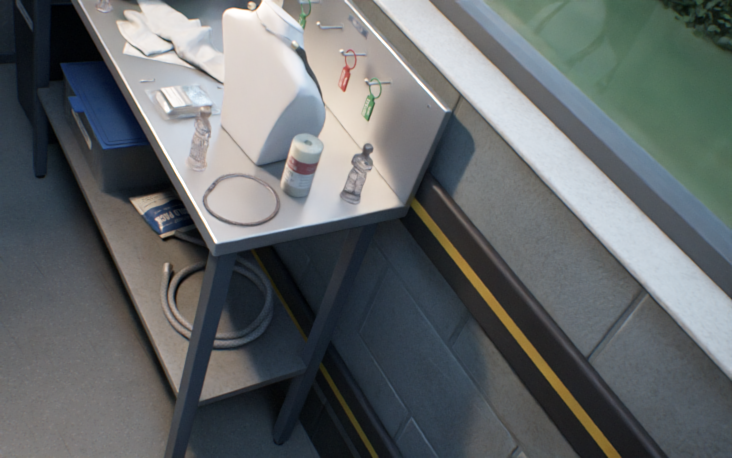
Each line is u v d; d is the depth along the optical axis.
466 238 1.324
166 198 1.975
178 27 1.575
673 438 1.075
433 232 1.395
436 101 1.298
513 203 1.253
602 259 1.123
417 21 1.402
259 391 2.081
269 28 1.246
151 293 1.777
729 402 0.994
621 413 1.115
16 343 1.975
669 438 1.081
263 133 1.335
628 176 1.178
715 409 1.013
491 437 1.402
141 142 1.901
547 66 1.336
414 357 1.558
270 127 1.314
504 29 1.393
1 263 2.137
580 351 1.189
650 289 1.040
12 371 1.916
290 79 1.236
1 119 2.545
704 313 1.030
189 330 1.726
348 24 1.469
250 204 1.306
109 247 1.851
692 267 1.098
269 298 1.826
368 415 1.702
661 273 1.067
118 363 2.018
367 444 1.722
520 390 1.315
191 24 1.591
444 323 1.459
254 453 1.946
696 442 1.046
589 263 1.144
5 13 2.638
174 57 1.548
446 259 1.379
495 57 1.364
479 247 1.301
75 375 1.958
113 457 1.833
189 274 1.850
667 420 1.078
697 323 1.011
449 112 1.289
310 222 1.317
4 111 2.577
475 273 1.321
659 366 1.073
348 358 1.778
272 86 1.277
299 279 1.909
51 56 2.292
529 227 1.232
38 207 2.320
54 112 2.125
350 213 1.364
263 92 1.302
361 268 1.663
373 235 1.605
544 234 1.208
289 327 1.823
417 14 1.422
